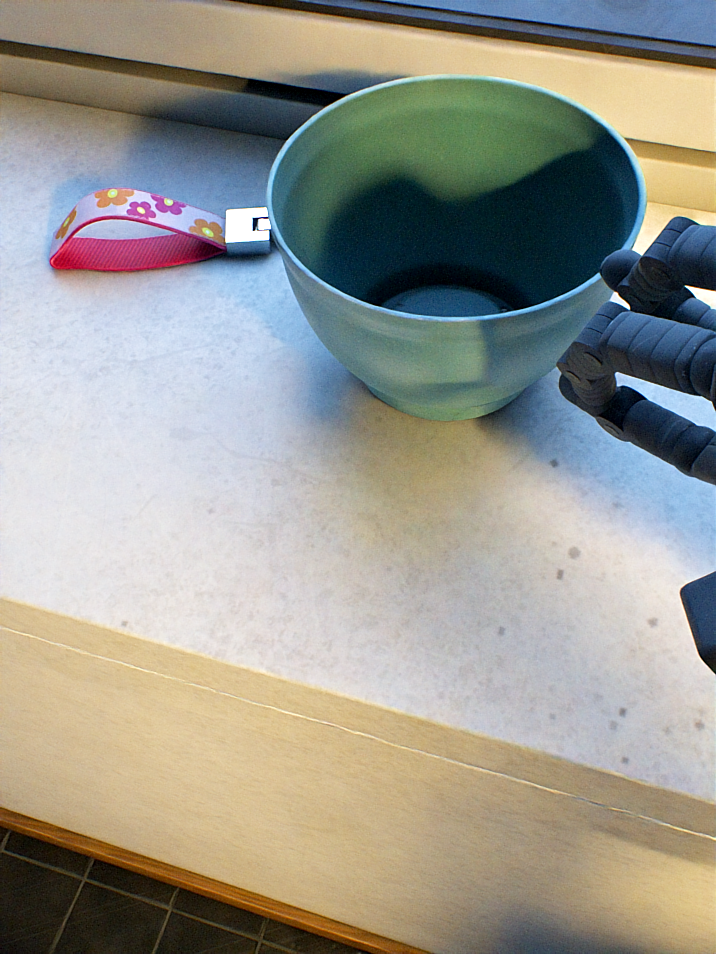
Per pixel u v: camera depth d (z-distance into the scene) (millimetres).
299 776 589
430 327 377
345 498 456
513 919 718
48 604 430
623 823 420
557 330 395
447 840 602
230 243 544
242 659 412
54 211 581
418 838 619
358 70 559
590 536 440
